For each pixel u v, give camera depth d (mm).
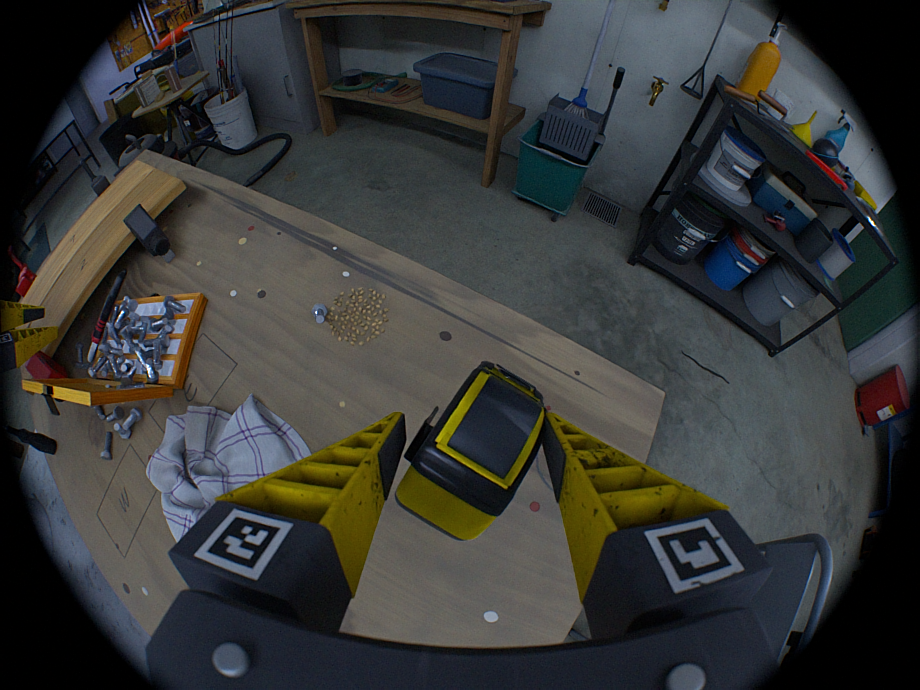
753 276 1258
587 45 1016
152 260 397
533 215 1499
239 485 274
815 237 777
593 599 61
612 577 54
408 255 1344
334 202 1473
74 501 218
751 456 1028
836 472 964
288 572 51
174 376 302
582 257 1404
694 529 56
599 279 1357
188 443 267
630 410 341
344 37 1428
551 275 1345
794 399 1154
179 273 387
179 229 427
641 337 1244
